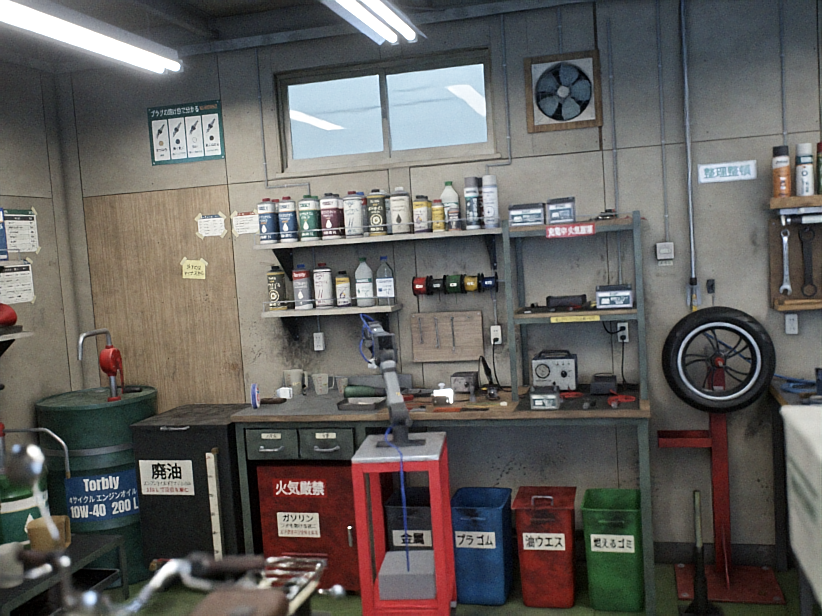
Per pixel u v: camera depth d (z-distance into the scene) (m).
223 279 4.349
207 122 4.289
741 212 3.695
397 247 4.097
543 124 3.874
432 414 3.504
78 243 4.542
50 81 4.459
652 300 3.823
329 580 3.781
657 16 3.700
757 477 3.779
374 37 3.481
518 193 3.930
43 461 1.735
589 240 3.869
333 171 4.143
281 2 4.046
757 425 3.759
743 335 3.514
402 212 3.871
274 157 4.217
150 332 4.484
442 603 3.087
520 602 3.598
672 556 3.900
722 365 3.425
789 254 3.640
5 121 4.129
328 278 4.084
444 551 3.070
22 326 3.871
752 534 3.807
